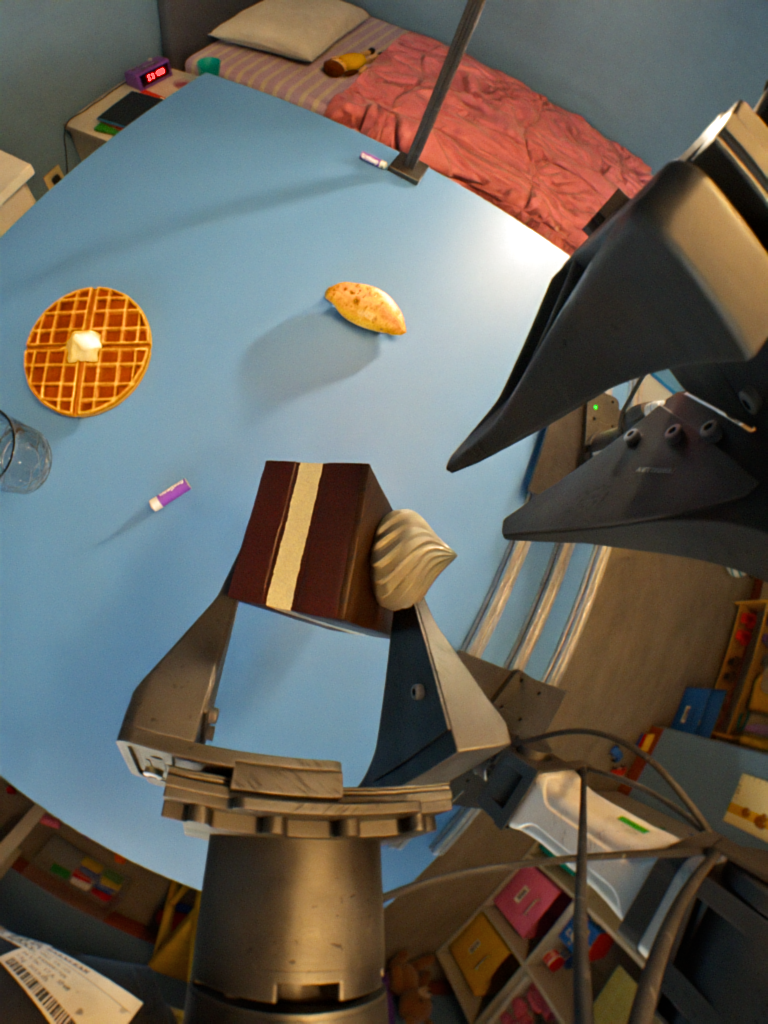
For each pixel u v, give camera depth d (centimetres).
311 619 12.9
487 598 41.9
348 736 34.7
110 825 25.1
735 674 94.2
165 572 40.0
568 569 44.4
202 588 39.8
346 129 70.2
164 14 100.5
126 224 56.2
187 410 47.1
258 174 62.7
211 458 45.4
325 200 62.1
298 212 60.4
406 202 64.2
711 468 5.9
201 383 48.6
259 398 48.8
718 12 60.2
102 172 59.9
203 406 47.6
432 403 51.2
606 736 17.4
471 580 43.1
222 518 43.0
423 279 58.4
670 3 73.3
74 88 95.9
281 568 12.0
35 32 70.8
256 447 46.5
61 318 48.2
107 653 35.4
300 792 6.7
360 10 132.0
